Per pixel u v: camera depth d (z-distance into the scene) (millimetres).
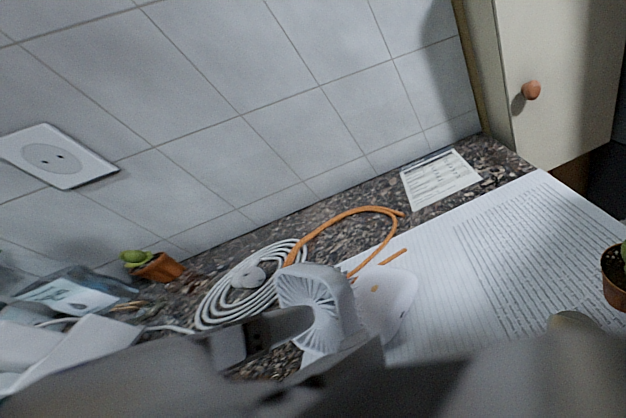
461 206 391
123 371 63
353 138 501
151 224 452
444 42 464
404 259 334
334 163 515
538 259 276
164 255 453
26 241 399
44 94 323
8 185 357
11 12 281
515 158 461
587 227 291
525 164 435
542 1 375
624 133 635
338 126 477
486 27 405
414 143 557
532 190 373
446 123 558
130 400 55
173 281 460
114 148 377
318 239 433
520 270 271
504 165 452
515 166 439
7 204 367
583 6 403
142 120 371
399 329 257
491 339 224
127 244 456
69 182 372
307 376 88
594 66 478
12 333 257
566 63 451
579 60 458
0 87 307
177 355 71
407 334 250
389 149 542
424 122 538
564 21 406
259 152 452
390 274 288
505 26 376
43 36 298
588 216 303
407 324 258
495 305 248
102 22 308
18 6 281
